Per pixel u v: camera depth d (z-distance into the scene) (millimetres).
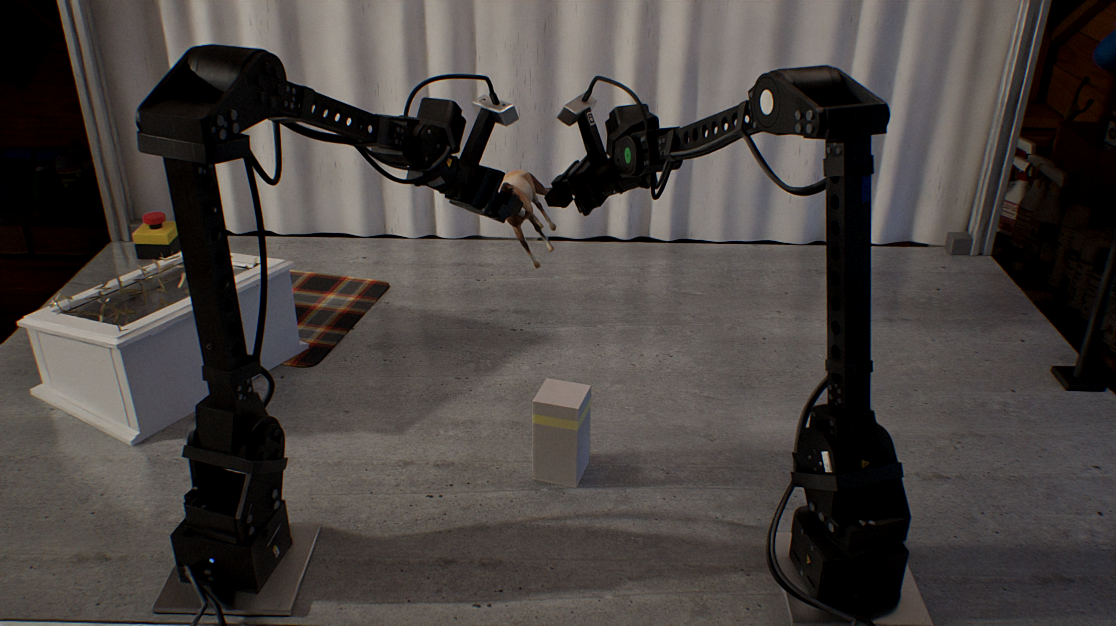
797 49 1841
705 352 1614
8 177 3893
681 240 3364
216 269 990
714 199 1980
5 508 1248
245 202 2016
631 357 1598
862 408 1068
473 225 2030
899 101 1881
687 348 1625
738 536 1211
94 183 3631
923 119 1898
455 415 1444
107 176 1940
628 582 1138
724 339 1653
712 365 1577
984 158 1907
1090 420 1444
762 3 1798
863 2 1800
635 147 1414
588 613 1095
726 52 1847
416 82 1881
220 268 996
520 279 1854
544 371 1557
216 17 1837
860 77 1855
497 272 1880
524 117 1909
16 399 1473
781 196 1979
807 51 1840
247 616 1087
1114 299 2630
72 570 1149
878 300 1787
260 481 1086
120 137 1940
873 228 2005
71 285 1817
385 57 1864
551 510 1253
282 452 1119
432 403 1472
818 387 1136
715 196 1977
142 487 1288
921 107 1885
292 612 1093
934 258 1953
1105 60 2995
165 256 1917
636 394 1498
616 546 1193
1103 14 3233
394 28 1832
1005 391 1514
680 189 1973
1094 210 3003
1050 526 1232
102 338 1319
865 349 1052
